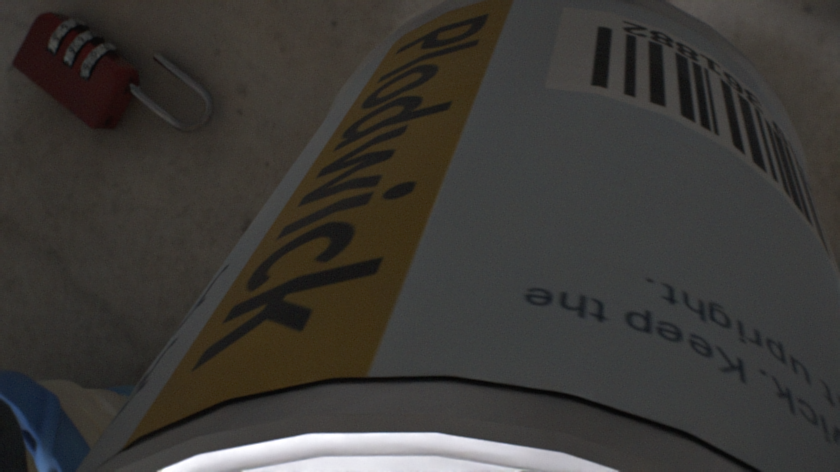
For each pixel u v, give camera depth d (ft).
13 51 1.266
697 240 0.316
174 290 1.222
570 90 0.398
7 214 1.284
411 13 1.115
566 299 0.266
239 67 1.179
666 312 0.272
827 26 1.001
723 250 0.319
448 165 0.341
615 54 0.443
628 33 0.473
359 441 0.221
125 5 1.217
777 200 0.390
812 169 1.007
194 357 0.283
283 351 0.259
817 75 1.000
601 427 0.220
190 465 0.231
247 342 0.272
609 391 0.236
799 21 1.005
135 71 1.200
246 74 1.177
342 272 0.289
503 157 0.341
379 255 0.292
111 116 1.209
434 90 0.416
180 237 1.215
